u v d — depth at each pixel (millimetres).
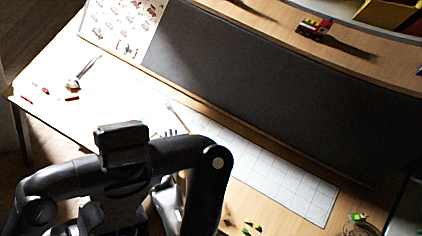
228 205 1508
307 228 1476
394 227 1489
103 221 1161
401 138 1440
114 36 1783
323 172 1580
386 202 1530
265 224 1478
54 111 1680
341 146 1529
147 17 1673
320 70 1453
